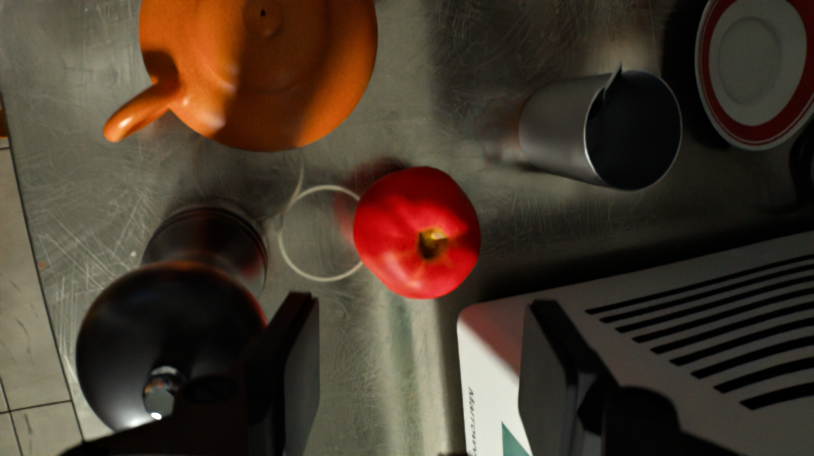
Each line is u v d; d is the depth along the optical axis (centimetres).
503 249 31.1
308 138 23.7
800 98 33.1
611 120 29.6
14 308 107.3
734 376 18.5
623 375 19.9
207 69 21.3
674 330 22.7
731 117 32.2
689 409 17.0
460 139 29.4
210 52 20.4
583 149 23.8
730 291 26.0
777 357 19.3
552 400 10.4
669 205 33.4
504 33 28.9
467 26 28.4
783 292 24.9
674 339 22.0
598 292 28.2
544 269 32.0
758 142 32.6
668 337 22.3
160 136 25.7
